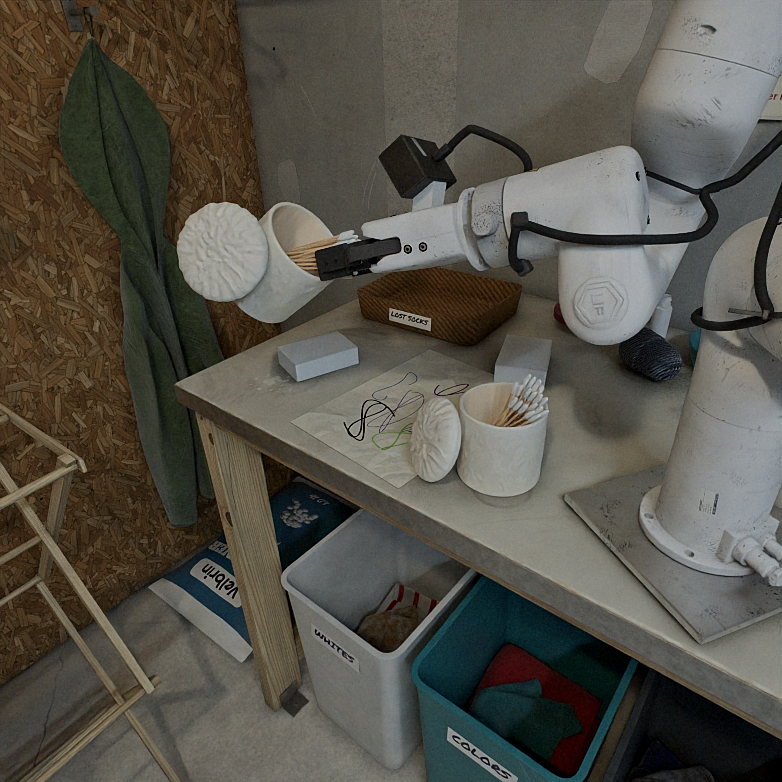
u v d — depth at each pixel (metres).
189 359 1.468
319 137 1.382
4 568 1.350
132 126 1.212
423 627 1.050
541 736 1.145
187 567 1.637
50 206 1.195
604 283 0.444
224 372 0.941
